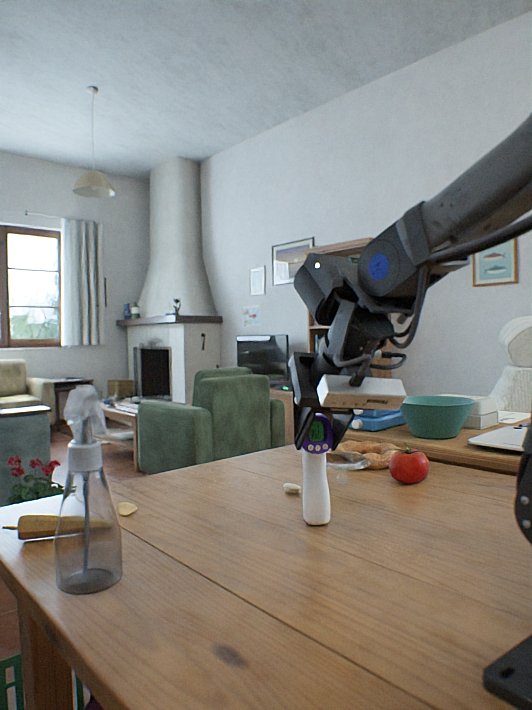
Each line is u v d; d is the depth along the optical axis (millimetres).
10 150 5328
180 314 5499
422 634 408
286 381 4578
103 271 6041
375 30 3342
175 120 4716
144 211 6536
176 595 480
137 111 4504
